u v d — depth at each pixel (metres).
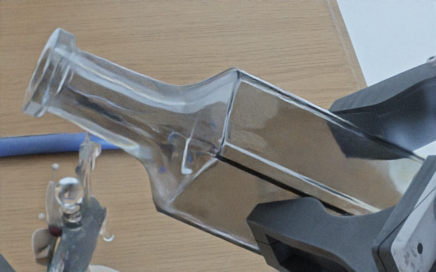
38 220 0.633
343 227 0.356
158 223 0.638
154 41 0.753
